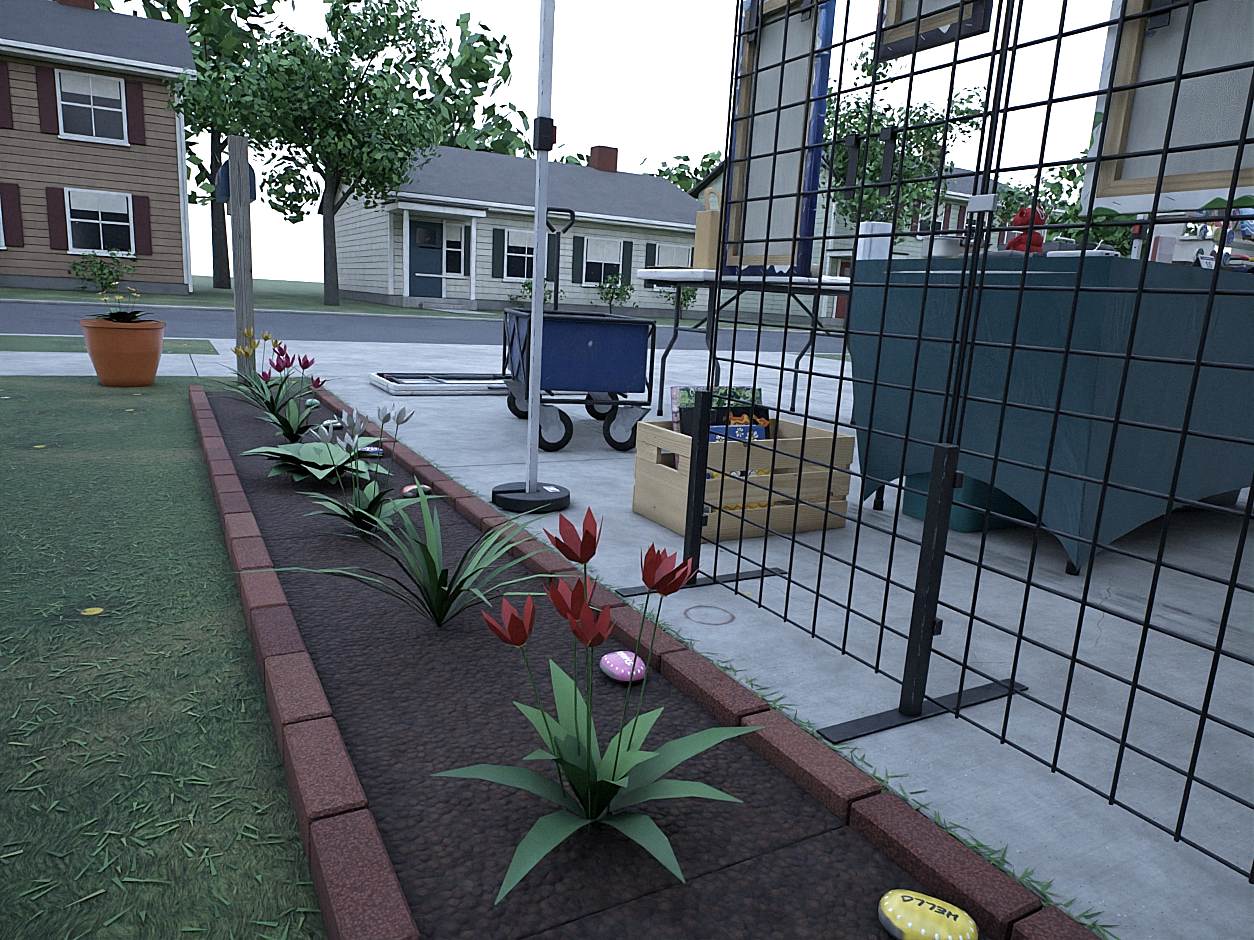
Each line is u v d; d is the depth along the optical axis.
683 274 3.800
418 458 2.604
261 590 1.439
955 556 1.193
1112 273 1.748
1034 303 1.904
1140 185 0.955
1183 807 0.932
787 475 2.181
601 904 0.782
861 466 2.531
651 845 0.781
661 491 2.223
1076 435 1.881
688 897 0.798
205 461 2.651
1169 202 0.929
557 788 0.902
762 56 1.551
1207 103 0.905
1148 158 0.962
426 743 1.040
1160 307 1.862
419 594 1.539
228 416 3.345
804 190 1.447
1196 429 2.076
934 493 1.181
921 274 2.174
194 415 3.391
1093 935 0.737
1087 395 1.833
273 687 1.101
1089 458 1.875
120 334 4.149
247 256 4.406
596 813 0.894
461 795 0.937
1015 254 1.983
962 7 1.131
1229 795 0.896
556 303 3.931
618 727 1.105
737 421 2.388
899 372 2.311
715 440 2.304
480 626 1.410
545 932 0.744
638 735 0.919
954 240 2.240
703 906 0.787
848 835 0.906
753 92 1.527
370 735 1.050
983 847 0.953
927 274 1.204
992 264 1.985
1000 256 1.995
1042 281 1.879
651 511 2.275
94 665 1.266
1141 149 0.968
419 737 1.052
